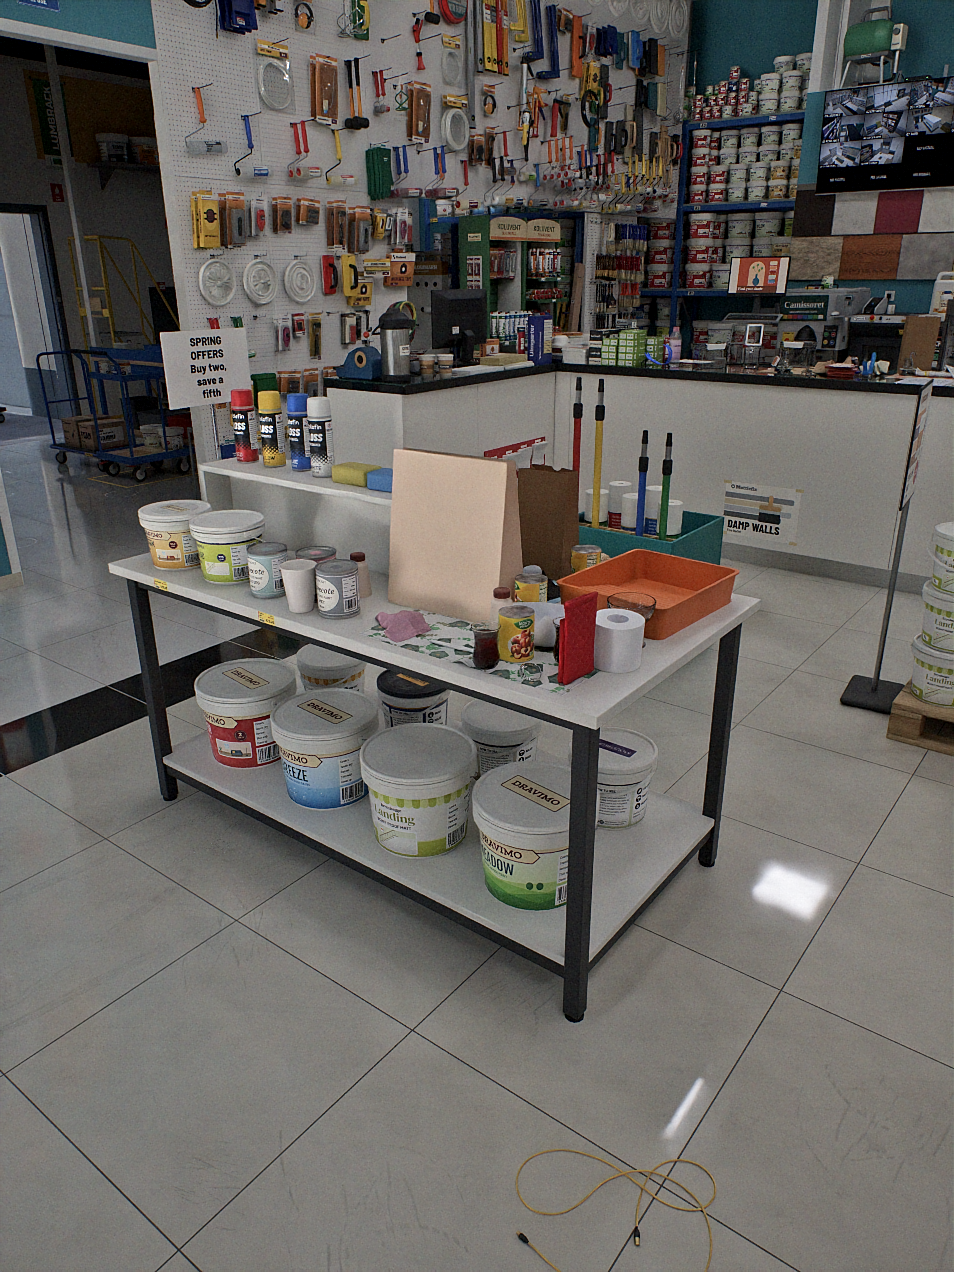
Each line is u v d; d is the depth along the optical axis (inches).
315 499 99.53
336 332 243.84
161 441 291.06
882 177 315.56
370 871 90.65
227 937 88.77
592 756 68.73
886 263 324.81
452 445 191.47
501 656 74.56
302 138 217.01
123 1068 74.20
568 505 92.54
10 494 269.50
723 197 374.11
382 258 251.17
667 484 136.74
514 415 206.85
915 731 122.67
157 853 101.74
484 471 78.84
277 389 227.59
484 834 82.02
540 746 124.04
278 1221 62.13
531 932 79.86
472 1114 69.91
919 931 88.85
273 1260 59.67
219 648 157.37
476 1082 72.67
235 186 209.66
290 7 210.72
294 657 153.44
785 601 177.58
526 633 73.29
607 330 207.73
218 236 204.11
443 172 249.65
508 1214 62.47
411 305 259.15
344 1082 72.76
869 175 317.73
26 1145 67.70
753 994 81.28
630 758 92.70
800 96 347.16
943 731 127.22
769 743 124.36
